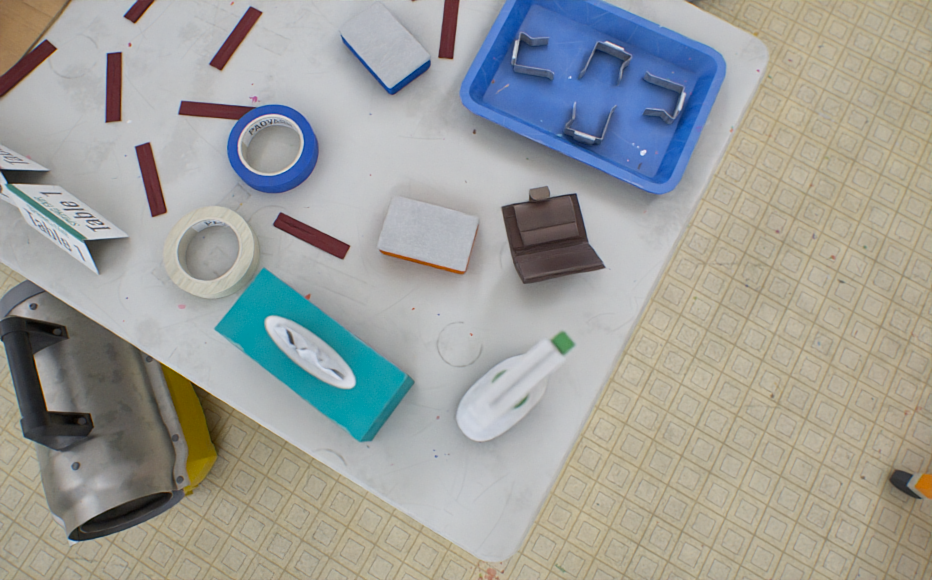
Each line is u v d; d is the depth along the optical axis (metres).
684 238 1.564
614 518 1.423
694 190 0.809
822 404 1.482
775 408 1.479
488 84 0.828
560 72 0.838
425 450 0.737
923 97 1.654
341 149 0.815
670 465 1.449
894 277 1.549
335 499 1.426
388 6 0.860
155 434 1.161
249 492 1.426
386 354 0.760
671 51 0.831
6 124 0.818
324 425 0.742
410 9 0.860
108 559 1.393
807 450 1.459
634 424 1.468
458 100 0.832
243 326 0.680
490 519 0.722
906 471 1.452
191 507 1.418
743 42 0.855
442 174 0.809
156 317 0.767
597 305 0.776
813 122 1.635
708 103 0.802
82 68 0.836
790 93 1.652
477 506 0.725
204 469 1.349
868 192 1.596
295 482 1.432
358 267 0.783
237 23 0.853
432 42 0.849
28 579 1.382
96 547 1.398
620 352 0.783
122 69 0.837
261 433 1.454
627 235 0.795
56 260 0.780
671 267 1.548
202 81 0.834
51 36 0.846
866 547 1.416
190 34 0.849
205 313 0.768
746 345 1.510
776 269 1.550
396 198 0.771
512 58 0.824
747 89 0.840
